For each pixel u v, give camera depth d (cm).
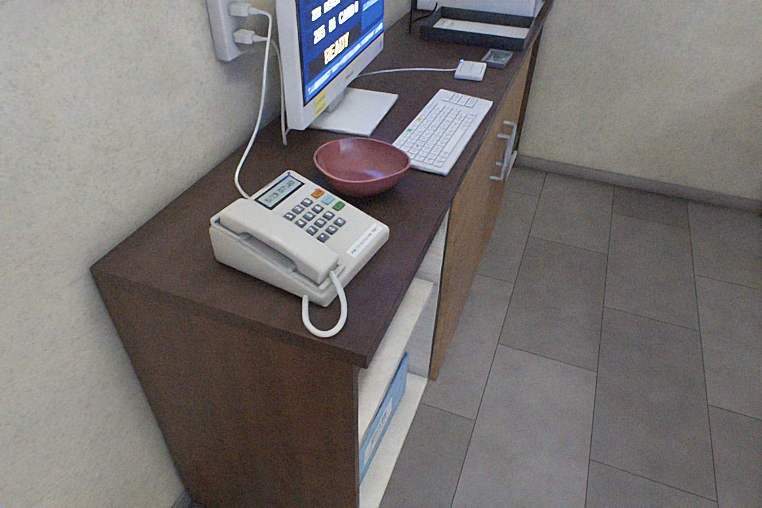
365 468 121.6
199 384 89.0
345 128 113.4
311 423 83.0
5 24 60.5
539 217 219.7
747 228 216.3
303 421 83.5
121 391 94.8
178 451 110.7
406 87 134.1
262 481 103.9
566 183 240.6
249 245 74.2
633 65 209.8
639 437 142.1
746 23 188.7
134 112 81.7
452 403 149.3
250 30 104.2
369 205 93.3
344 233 81.1
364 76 139.3
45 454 81.9
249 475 104.4
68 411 84.1
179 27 86.1
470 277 166.0
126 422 98.3
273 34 112.1
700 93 207.1
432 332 133.2
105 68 74.7
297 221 80.0
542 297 183.0
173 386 93.1
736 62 196.7
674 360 162.6
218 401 90.2
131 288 78.5
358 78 138.1
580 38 211.0
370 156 100.3
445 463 135.4
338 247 78.8
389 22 173.9
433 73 141.7
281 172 101.4
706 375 158.4
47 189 70.8
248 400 86.0
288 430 87.2
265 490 106.0
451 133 111.4
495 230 212.2
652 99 214.6
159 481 113.4
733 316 177.6
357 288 76.9
